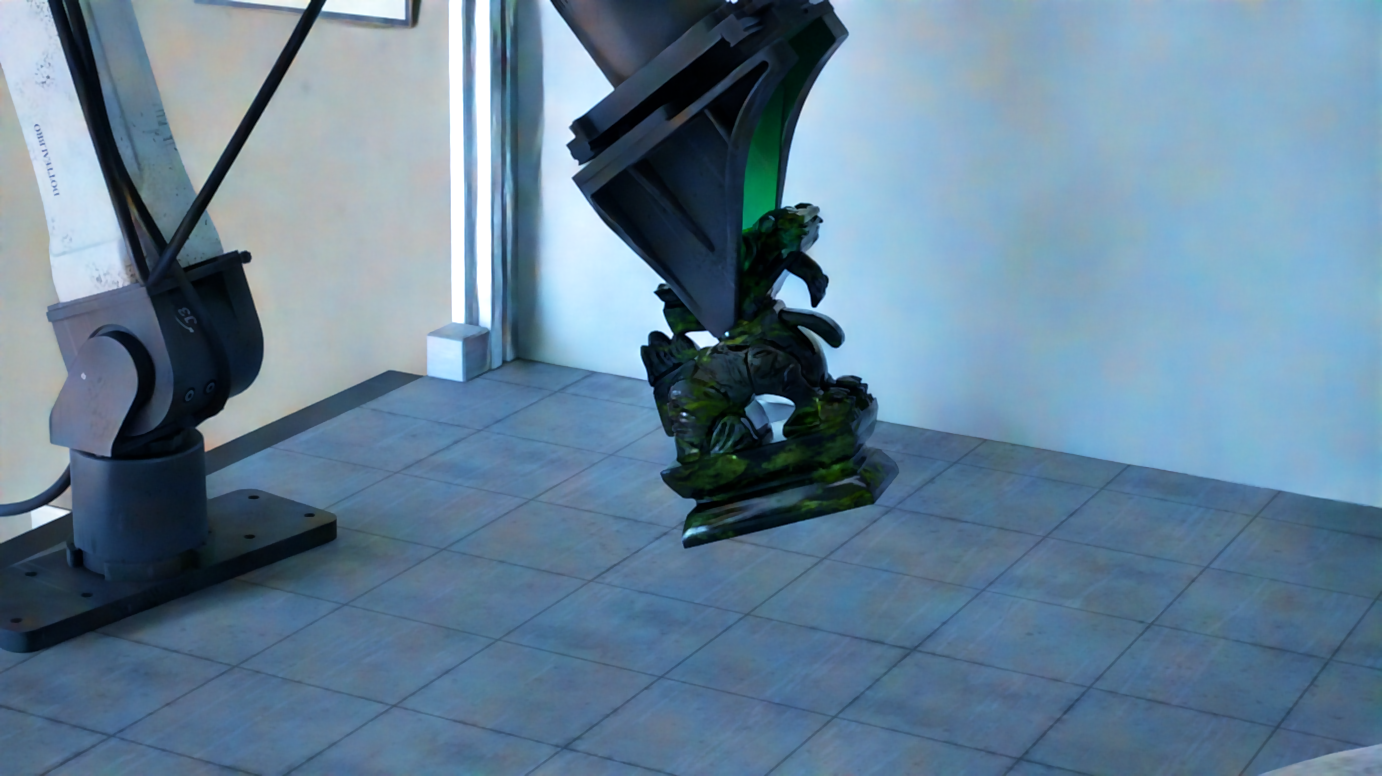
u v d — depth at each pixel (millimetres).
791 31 1042
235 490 1356
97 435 1206
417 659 1180
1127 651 1201
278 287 2356
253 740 1097
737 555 1309
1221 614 1245
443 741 1099
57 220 1204
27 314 2511
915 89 1452
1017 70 1421
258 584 1262
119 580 1234
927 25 1439
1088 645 1207
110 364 1191
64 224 1202
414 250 2275
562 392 1557
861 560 1305
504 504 1373
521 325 1614
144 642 1193
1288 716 1136
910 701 1145
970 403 1485
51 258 1208
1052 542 1333
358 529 1335
